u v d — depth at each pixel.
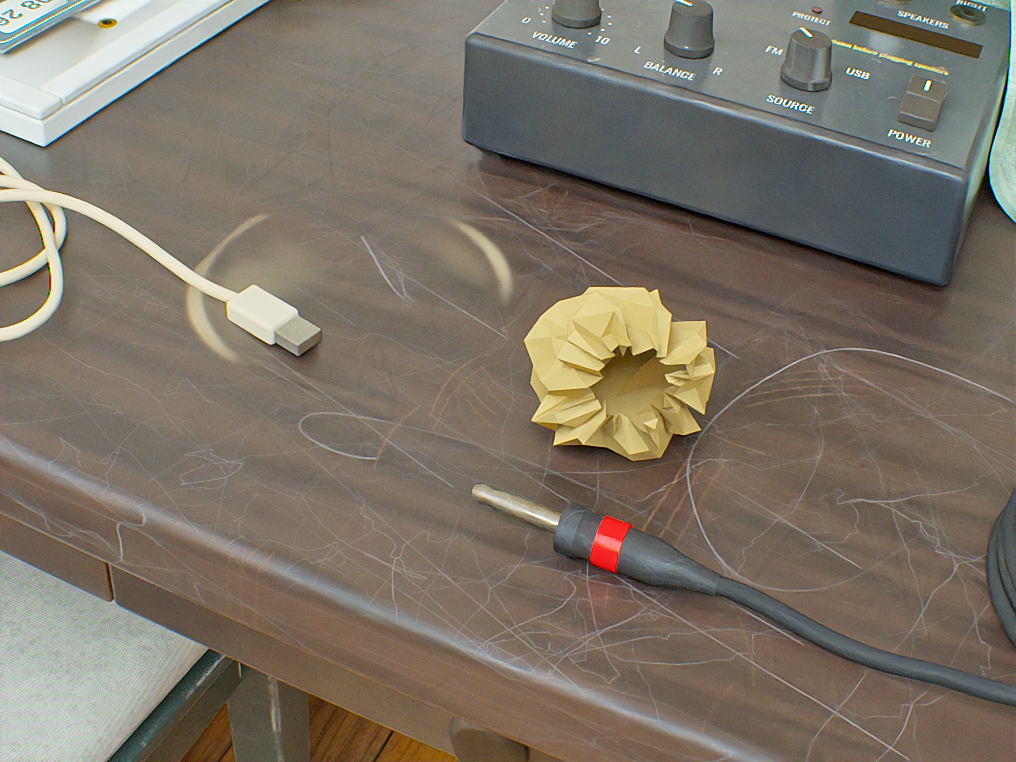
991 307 0.571
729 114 0.569
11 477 0.476
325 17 0.727
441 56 0.702
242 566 0.447
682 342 0.475
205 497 0.462
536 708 0.422
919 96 0.572
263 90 0.666
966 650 0.432
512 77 0.601
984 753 0.402
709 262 0.581
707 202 0.592
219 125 0.640
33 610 0.825
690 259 0.582
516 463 0.484
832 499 0.480
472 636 0.426
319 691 0.555
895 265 0.571
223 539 0.449
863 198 0.563
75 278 0.547
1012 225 0.620
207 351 0.518
